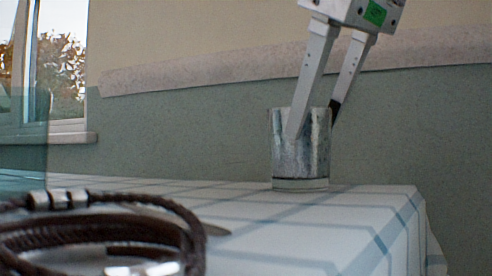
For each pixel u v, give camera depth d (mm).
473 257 561
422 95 608
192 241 156
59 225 160
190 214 158
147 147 869
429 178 601
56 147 1027
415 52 598
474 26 559
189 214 157
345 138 667
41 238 153
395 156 627
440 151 593
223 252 184
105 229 169
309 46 351
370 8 337
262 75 730
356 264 180
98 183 515
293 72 702
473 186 567
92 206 321
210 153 792
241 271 155
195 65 790
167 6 850
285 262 166
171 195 394
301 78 364
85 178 592
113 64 924
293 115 378
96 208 311
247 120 754
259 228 236
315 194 379
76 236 164
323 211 286
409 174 616
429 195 600
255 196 377
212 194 398
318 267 157
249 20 755
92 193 167
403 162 621
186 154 819
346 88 420
